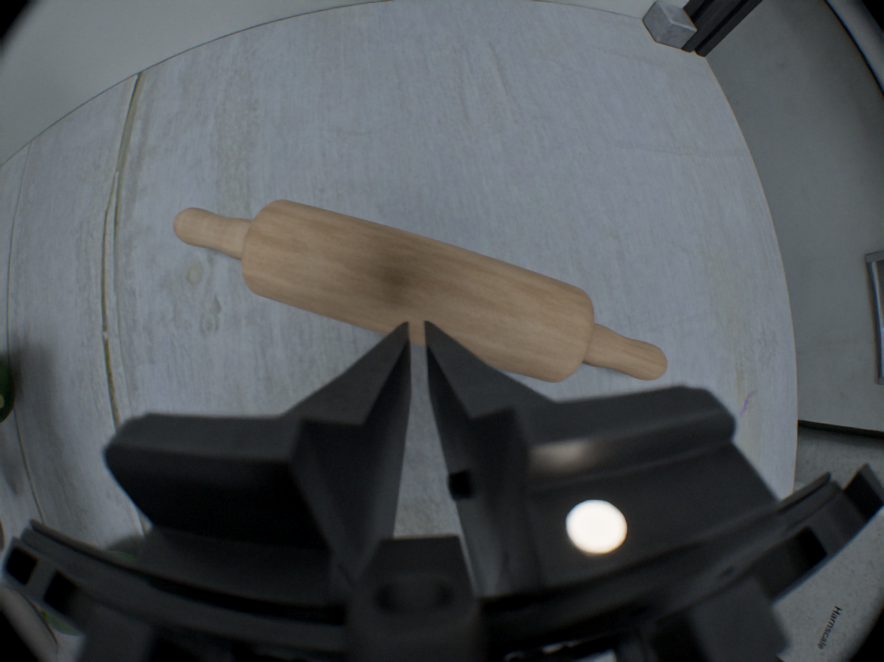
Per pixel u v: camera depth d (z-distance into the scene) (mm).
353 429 50
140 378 149
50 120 141
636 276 176
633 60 188
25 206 142
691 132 188
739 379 180
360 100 169
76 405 142
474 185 171
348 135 167
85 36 100
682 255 180
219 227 131
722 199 187
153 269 153
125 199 153
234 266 158
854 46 119
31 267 142
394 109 170
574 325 127
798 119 237
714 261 182
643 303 175
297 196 163
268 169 162
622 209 178
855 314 222
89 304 147
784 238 314
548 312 127
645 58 190
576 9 188
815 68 182
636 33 192
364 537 53
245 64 164
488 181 172
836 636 148
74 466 139
